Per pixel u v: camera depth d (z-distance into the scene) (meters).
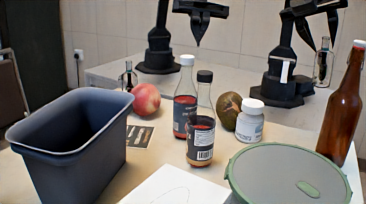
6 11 1.805
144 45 2.100
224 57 1.882
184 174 0.417
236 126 0.649
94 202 0.439
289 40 0.943
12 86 0.883
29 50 2.073
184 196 0.374
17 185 0.460
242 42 1.795
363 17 1.447
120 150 0.509
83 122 0.535
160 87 1.066
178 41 1.976
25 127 0.395
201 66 1.343
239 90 1.079
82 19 2.254
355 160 0.586
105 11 2.134
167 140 0.637
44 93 2.305
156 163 0.556
